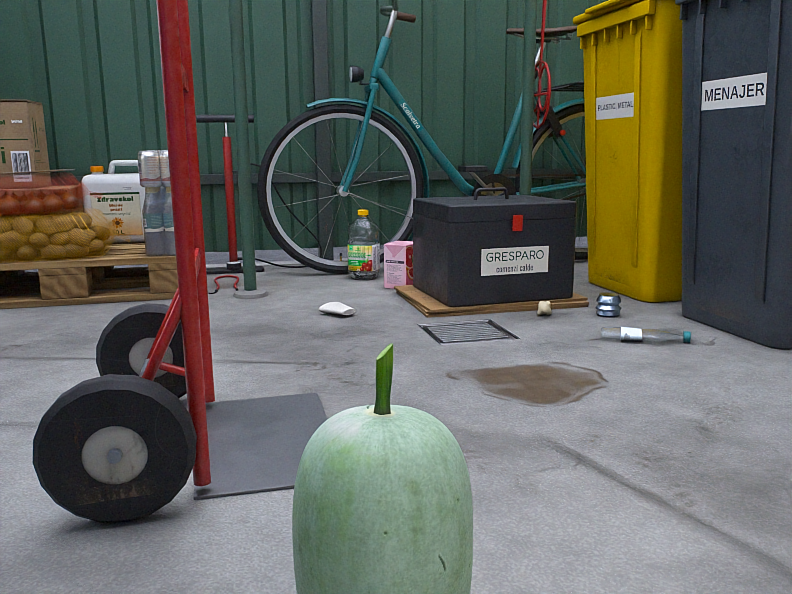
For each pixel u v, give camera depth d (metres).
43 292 2.177
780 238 1.593
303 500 0.584
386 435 0.577
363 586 0.552
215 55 2.778
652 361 1.566
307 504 0.578
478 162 3.127
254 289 2.317
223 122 2.698
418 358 1.605
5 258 2.177
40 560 0.820
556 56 3.129
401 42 2.941
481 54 3.032
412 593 0.557
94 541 0.859
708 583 0.765
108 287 2.460
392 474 0.555
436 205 2.058
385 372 0.605
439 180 3.101
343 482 0.559
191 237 0.900
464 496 0.594
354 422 0.598
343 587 0.557
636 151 2.101
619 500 0.947
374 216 3.063
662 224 2.093
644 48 2.018
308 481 0.583
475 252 2.002
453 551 0.577
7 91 2.631
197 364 0.931
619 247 2.264
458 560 0.585
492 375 1.479
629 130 2.137
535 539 0.854
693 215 1.872
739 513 0.911
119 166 2.776
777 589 0.753
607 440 1.143
